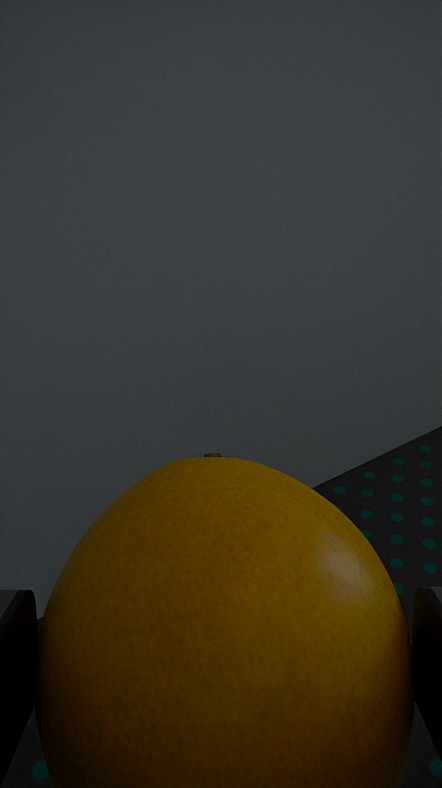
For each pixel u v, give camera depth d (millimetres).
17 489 386
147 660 89
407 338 524
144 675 88
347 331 480
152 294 374
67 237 331
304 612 92
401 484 549
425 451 586
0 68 279
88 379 377
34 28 279
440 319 536
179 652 88
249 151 365
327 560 99
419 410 583
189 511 101
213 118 343
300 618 91
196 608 90
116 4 292
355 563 103
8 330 337
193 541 97
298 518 103
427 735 369
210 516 100
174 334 396
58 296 343
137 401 404
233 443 470
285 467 516
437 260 498
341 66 371
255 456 490
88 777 91
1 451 368
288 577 94
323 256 432
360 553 106
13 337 340
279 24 339
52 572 433
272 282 419
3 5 269
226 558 94
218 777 85
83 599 98
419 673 110
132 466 427
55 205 320
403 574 468
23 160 302
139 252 357
